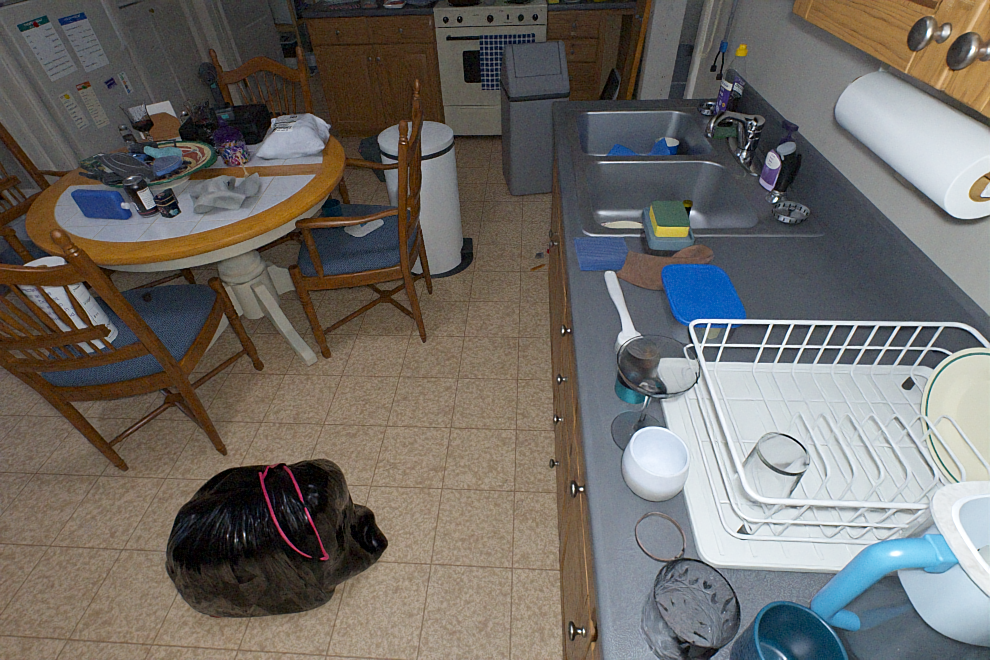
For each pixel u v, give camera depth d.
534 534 1.549
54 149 2.788
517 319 2.301
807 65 1.275
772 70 1.458
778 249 1.085
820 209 1.174
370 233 1.986
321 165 1.856
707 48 1.912
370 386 2.028
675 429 0.738
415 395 1.984
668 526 0.638
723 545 0.610
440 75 3.519
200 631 1.380
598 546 0.623
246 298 2.129
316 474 1.342
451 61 3.452
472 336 2.227
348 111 3.772
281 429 1.884
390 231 1.994
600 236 1.149
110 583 1.485
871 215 1.000
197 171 1.708
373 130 3.970
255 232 1.539
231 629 1.381
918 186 0.616
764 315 0.928
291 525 1.238
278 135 1.885
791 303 0.951
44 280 1.157
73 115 2.862
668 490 0.618
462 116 3.710
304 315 2.378
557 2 3.213
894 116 0.653
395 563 1.498
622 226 1.358
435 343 2.202
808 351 0.856
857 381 0.793
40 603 1.450
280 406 1.967
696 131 1.618
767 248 1.089
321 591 1.361
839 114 0.761
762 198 1.247
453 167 2.283
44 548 1.573
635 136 1.781
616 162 1.437
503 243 2.780
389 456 1.778
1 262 1.950
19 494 1.718
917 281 0.880
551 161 3.039
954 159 0.559
